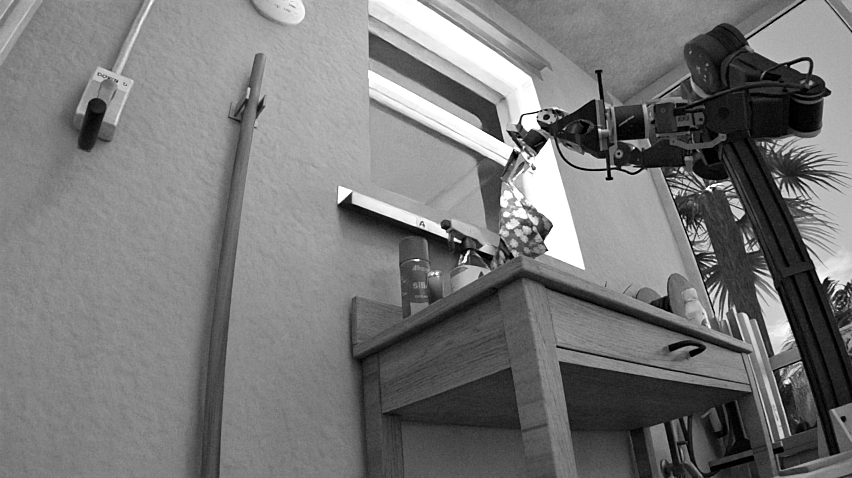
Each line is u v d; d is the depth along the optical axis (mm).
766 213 813
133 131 780
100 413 567
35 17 724
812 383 698
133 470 561
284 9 1164
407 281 890
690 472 1296
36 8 720
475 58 1904
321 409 786
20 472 466
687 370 860
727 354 1052
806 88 621
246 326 769
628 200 2123
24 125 648
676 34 2393
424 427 900
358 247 1001
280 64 1092
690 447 1444
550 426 544
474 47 1888
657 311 834
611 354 702
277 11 1144
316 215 967
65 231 637
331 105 1141
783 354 1795
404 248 926
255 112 919
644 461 1233
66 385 553
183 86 889
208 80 936
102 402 575
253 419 705
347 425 802
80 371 573
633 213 2093
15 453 472
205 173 843
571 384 729
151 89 838
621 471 1225
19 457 473
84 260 640
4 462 458
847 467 478
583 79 2514
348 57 1270
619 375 718
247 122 894
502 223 1238
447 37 1834
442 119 1561
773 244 779
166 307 695
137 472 563
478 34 1880
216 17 1024
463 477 901
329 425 782
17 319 543
